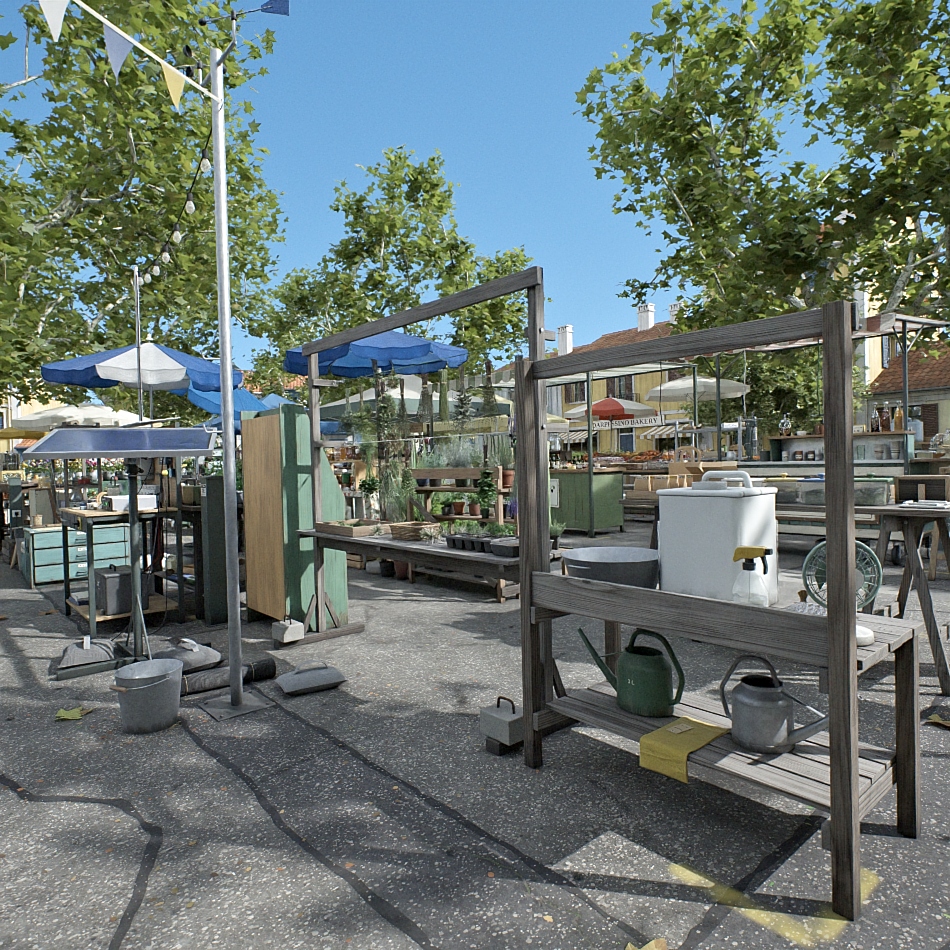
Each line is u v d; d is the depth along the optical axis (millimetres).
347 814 1841
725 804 1842
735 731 1782
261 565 3948
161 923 1419
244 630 3940
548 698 2353
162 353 6094
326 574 3861
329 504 3876
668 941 1328
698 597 1636
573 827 1747
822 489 2937
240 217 10741
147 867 1618
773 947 1305
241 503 4436
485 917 1411
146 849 1694
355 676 3034
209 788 2010
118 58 2102
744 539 1803
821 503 2918
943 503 2703
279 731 2428
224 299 2656
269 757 2214
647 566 1996
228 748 2293
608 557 2296
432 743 2291
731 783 1959
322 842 1707
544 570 2342
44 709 2715
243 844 1708
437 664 3182
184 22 8071
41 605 4832
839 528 1366
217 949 1338
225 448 2664
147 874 1590
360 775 2069
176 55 10060
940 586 4684
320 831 1759
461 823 1779
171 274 10737
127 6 6666
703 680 2859
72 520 4152
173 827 1797
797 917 1387
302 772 2099
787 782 1566
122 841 1736
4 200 6801
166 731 2455
